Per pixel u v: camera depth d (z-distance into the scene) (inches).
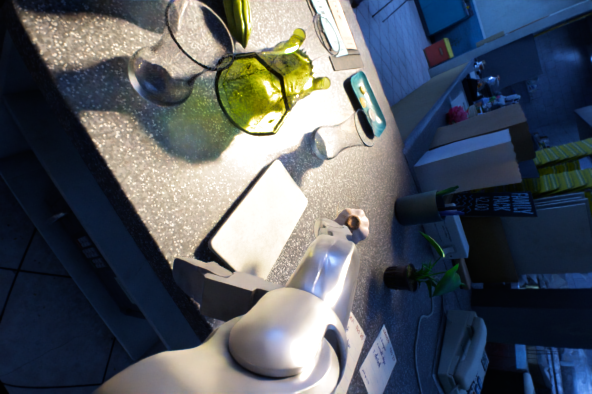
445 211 24.07
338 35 23.98
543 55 272.13
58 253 26.27
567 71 268.00
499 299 40.15
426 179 33.25
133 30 10.52
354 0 121.92
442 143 39.43
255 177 13.81
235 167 12.99
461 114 53.94
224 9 14.51
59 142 17.15
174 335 20.02
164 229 9.96
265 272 12.42
